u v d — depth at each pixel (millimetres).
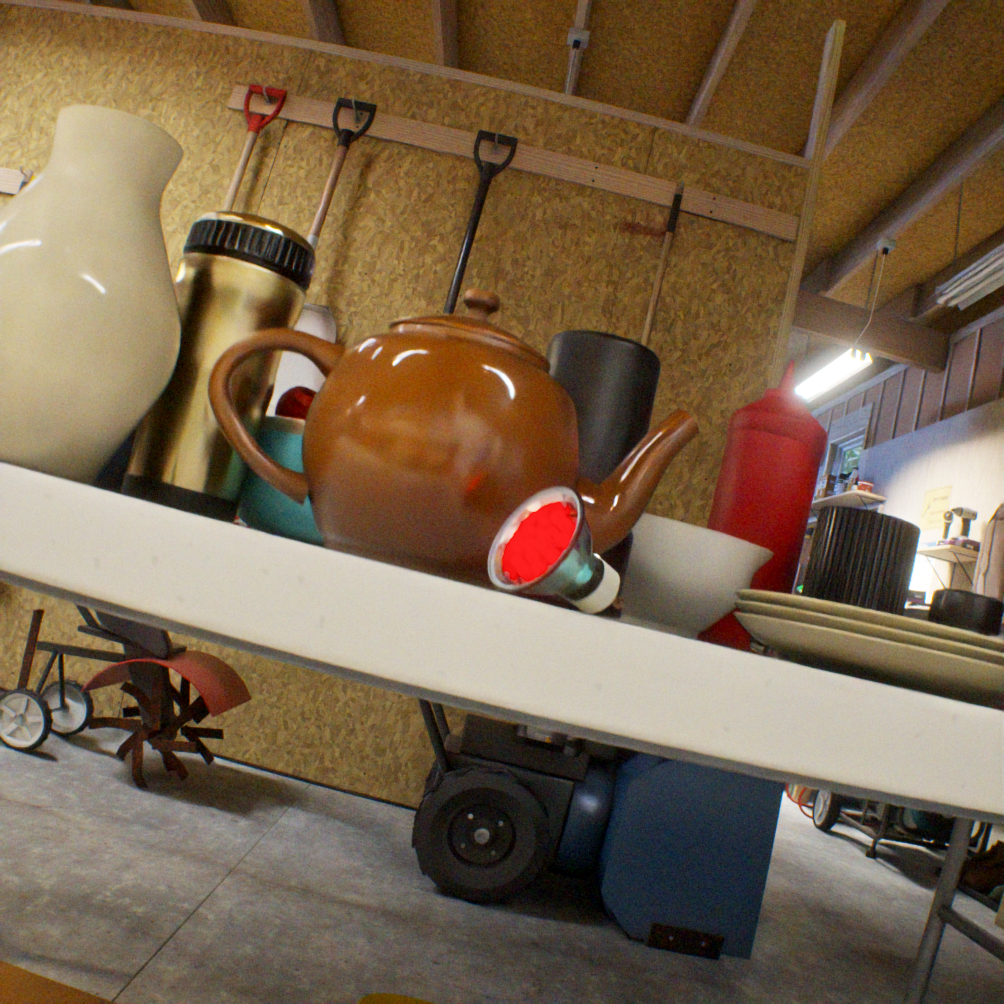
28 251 454
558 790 2505
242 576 388
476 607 390
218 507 574
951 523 5546
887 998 2223
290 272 584
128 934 1627
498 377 469
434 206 3341
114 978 1442
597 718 388
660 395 3308
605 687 389
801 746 389
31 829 1989
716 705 389
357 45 5031
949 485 5855
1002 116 3914
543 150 3348
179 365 563
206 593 387
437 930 2100
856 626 476
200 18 4567
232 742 3175
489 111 3376
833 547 696
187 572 388
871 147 4764
